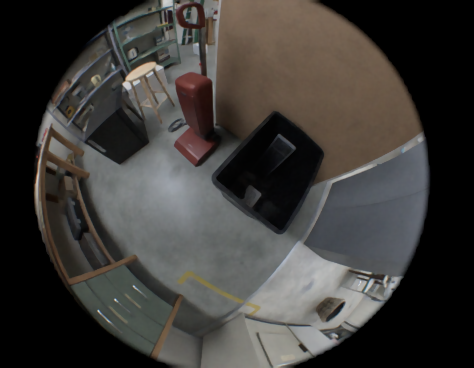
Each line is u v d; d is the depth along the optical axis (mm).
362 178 681
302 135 584
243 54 393
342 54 132
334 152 513
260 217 456
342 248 518
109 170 946
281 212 569
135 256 767
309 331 404
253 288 825
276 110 595
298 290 824
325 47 157
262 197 954
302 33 159
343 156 479
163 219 915
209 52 1668
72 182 575
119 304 212
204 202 985
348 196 771
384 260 150
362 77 141
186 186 1002
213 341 411
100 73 583
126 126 699
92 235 559
